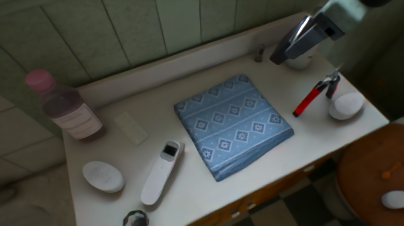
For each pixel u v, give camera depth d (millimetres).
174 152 475
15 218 764
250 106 571
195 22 537
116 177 464
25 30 397
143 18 473
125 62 542
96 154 521
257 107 569
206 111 561
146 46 531
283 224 1163
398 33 1096
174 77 615
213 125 544
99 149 528
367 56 1156
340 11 290
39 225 859
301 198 1227
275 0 590
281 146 524
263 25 625
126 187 482
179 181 487
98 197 473
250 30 616
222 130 538
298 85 613
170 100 595
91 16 426
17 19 379
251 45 648
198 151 519
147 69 552
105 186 457
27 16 381
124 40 494
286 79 624
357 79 1378
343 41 922
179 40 559
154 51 553
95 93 541
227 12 554
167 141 483
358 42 988
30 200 705
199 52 581
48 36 421
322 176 1285
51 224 884
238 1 542
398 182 816
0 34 385
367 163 854
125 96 592
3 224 762
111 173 471
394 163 852
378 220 756
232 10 556
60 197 707
